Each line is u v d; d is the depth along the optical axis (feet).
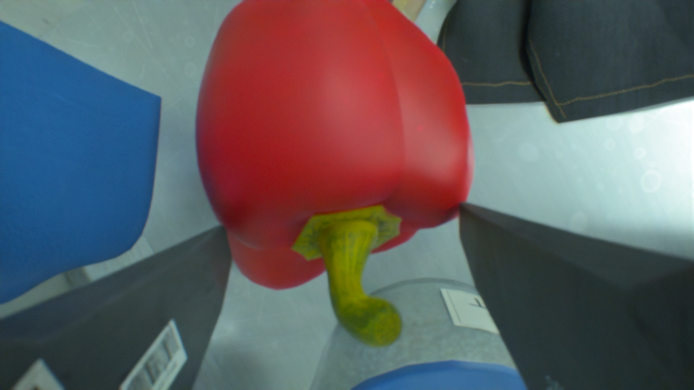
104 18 1.136
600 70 0.997
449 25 1.016
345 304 0.289
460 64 1.041
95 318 0.198
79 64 0.611
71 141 0.594
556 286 0.211
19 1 1.412
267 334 1.173
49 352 0.172
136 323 0.226
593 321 0.187
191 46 1.122
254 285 1.164
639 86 1.018
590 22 0.956
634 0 0.985
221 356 1.190
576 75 1.002
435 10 1.060
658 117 1.035
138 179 0.747
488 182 1.085
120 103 0.700
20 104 0.511
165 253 0.280
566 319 0.207
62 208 0.583
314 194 0.300
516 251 0.247
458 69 1.045
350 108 0.299
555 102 1.035
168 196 1.163
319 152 0.292
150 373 0.234
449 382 0.622
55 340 0.175
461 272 1.111
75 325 0.186
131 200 0.733
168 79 1.135
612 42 0.981
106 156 0.666
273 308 1.165
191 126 1.140
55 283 1.012
